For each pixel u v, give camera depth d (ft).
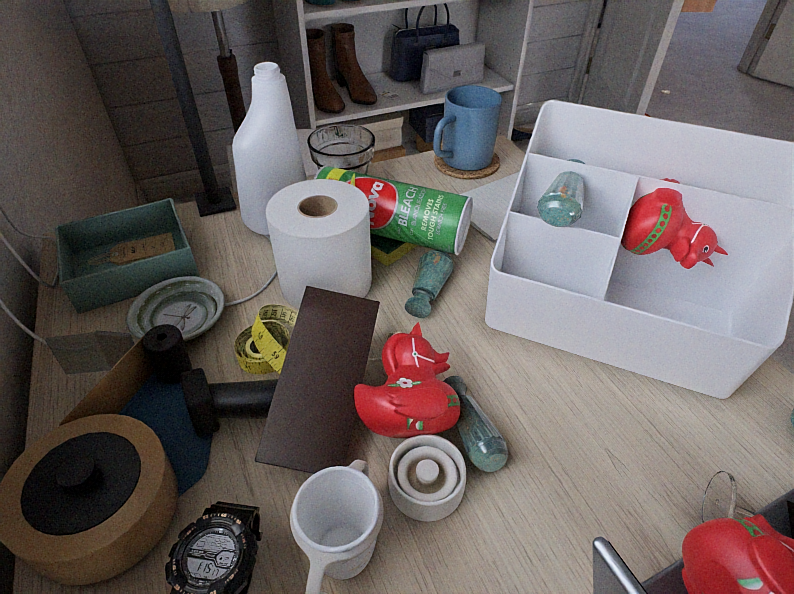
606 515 1.341
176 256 1.874
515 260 1.775
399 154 6.424
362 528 1.290
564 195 1.523
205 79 5.942
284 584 1.218
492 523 1.324
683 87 9.298
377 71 6.543
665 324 1.468
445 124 2.314
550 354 1.723
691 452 1.471
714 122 8.316
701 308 1.826
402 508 1.318
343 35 5.773
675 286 1.824
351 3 5.096
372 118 6.157
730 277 1.711
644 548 1.283
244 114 4.747
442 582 1.224
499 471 1.425
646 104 6.355
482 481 1.404
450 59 5.924
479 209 2.286
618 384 1.638
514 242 1.721
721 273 1.714
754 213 1.530
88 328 1.789
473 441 1.367
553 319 1.641
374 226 1.935
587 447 1.480
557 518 1.334
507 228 1.691
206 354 1.711
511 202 1.651
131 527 1.141
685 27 11.687
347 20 6.001
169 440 1.466
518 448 1.476
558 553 1.273
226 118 6.320
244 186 1.998
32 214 2.301
